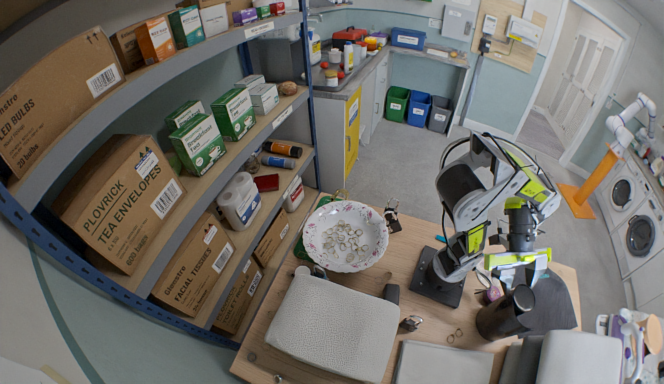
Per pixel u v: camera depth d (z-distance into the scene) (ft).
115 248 1.432
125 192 1.447
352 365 1.154
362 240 2.164
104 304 1.139
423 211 5.906
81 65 0.712
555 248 5.053
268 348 1.648
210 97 3.164
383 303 1.370
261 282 4.379
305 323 1.315
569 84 7.236
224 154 2.528
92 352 0.501
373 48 5.509
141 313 1.817
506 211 1.369
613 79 3.316
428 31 6.066
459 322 1.706
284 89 3.269
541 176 1.100
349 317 1.323
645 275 2.919
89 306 0.867
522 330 1.180
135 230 1.624
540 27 3.798
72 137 0.771
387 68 6.825
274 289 1.937
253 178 4.157
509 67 5.737
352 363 1.160
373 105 6.401
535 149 7.904
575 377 0.780
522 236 1.239
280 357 1.609
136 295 1.549
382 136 7.867
